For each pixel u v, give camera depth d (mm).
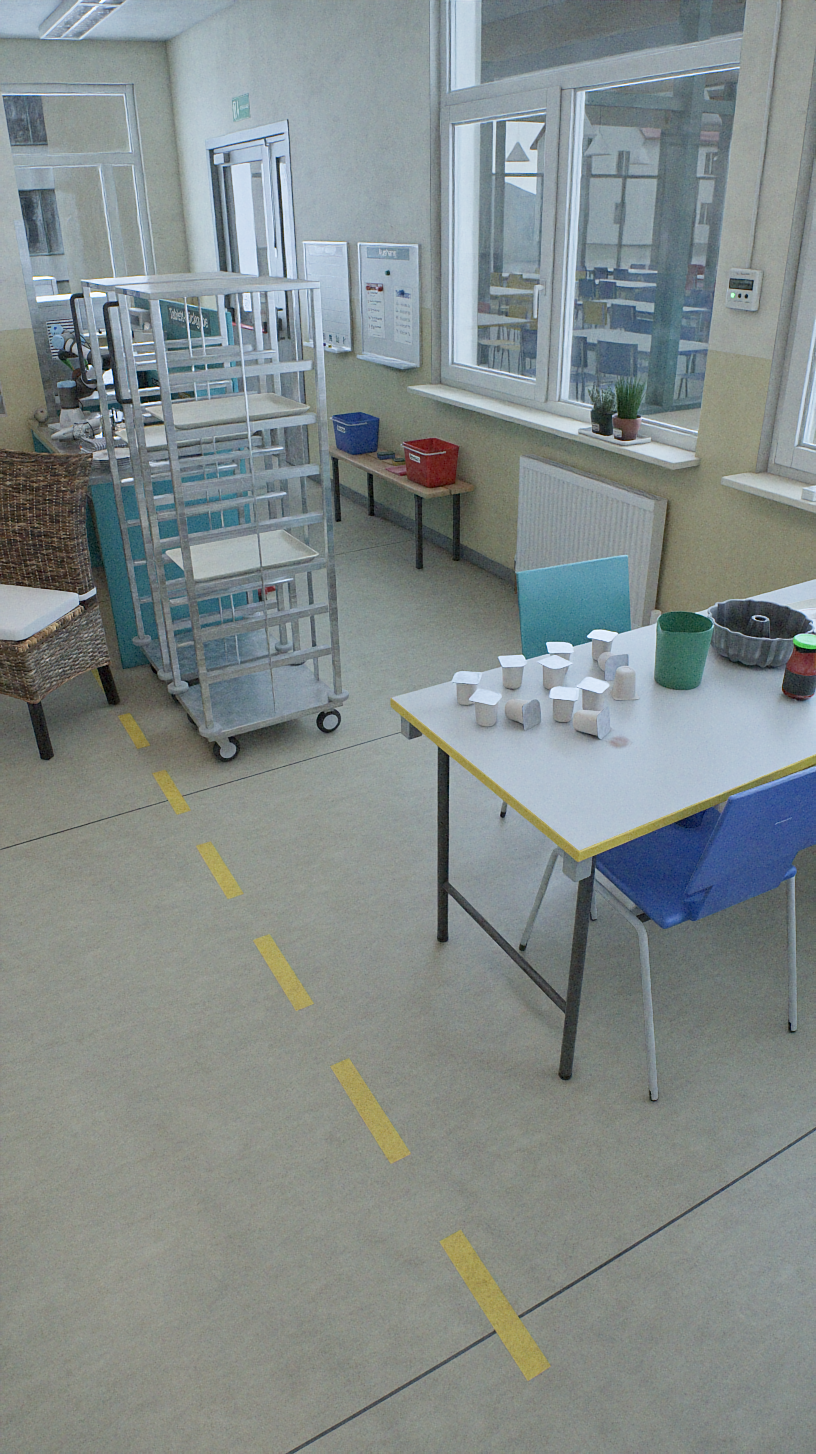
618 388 3720
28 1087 2116
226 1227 1811
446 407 4988
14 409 4724
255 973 2432
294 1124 2022
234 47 6119
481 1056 2178
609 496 3875
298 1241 1784
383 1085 2111
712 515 3533
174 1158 1950
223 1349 1605
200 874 2801
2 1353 1596
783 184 2882
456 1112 2042
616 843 1702
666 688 2201
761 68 2828
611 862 2075
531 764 1916
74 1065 2172
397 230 4950
